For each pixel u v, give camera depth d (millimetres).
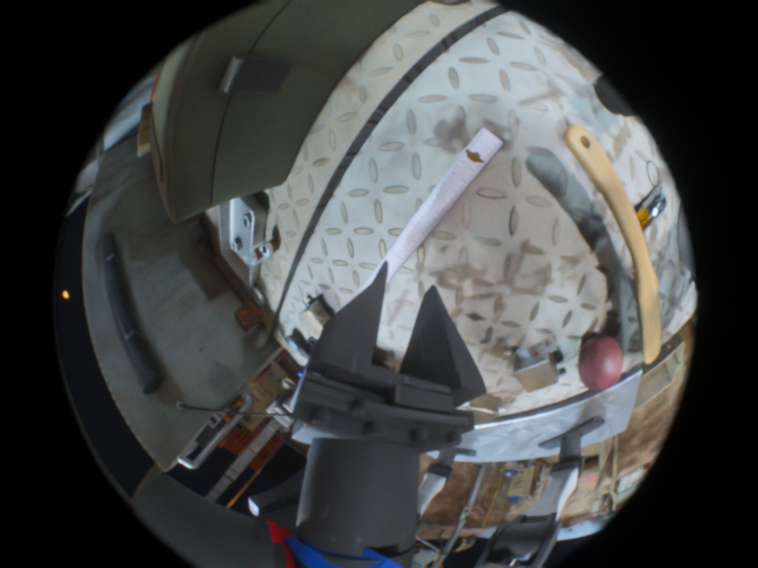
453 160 121
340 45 57
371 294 94
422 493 334
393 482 55
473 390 80
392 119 119
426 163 133
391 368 323
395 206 169
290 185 208
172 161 60
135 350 217
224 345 455
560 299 130
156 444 179
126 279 275
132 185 297
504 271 151
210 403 357
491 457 453
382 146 139
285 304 383
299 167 187
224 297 512
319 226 225
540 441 294
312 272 281
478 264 161
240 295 521
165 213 436
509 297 160
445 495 1282
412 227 140
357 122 131
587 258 97
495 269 155
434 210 125
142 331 288
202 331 428
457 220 149
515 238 131
